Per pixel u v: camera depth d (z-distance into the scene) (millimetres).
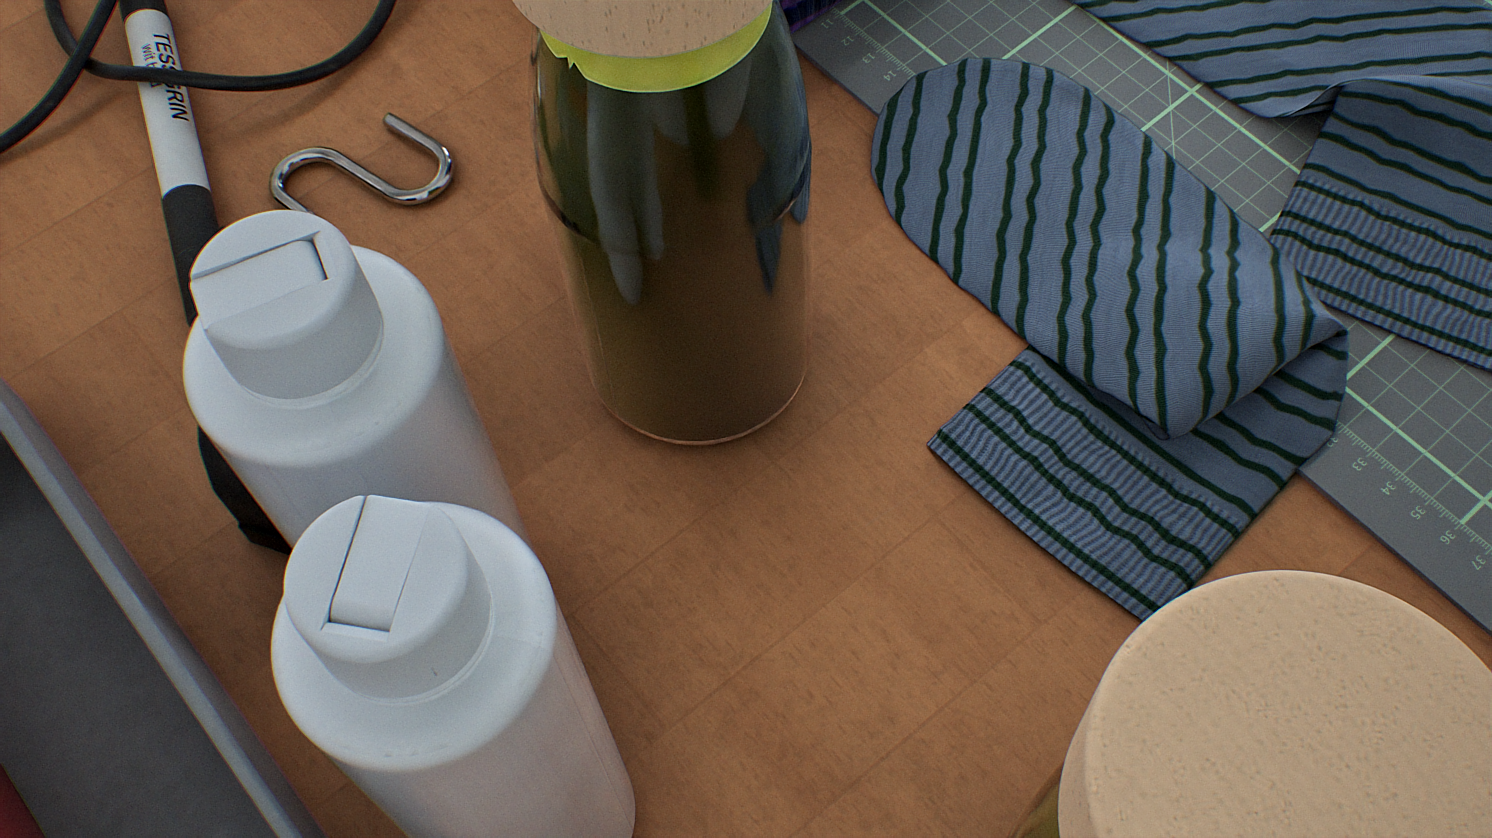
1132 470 444
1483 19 516
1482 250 473
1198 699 213
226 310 280
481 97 517
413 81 521
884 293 477
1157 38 516
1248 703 212
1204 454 446
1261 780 207
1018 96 505
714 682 420
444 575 254
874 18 526
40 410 465
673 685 420
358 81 522
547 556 439
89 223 497
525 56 525
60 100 510
